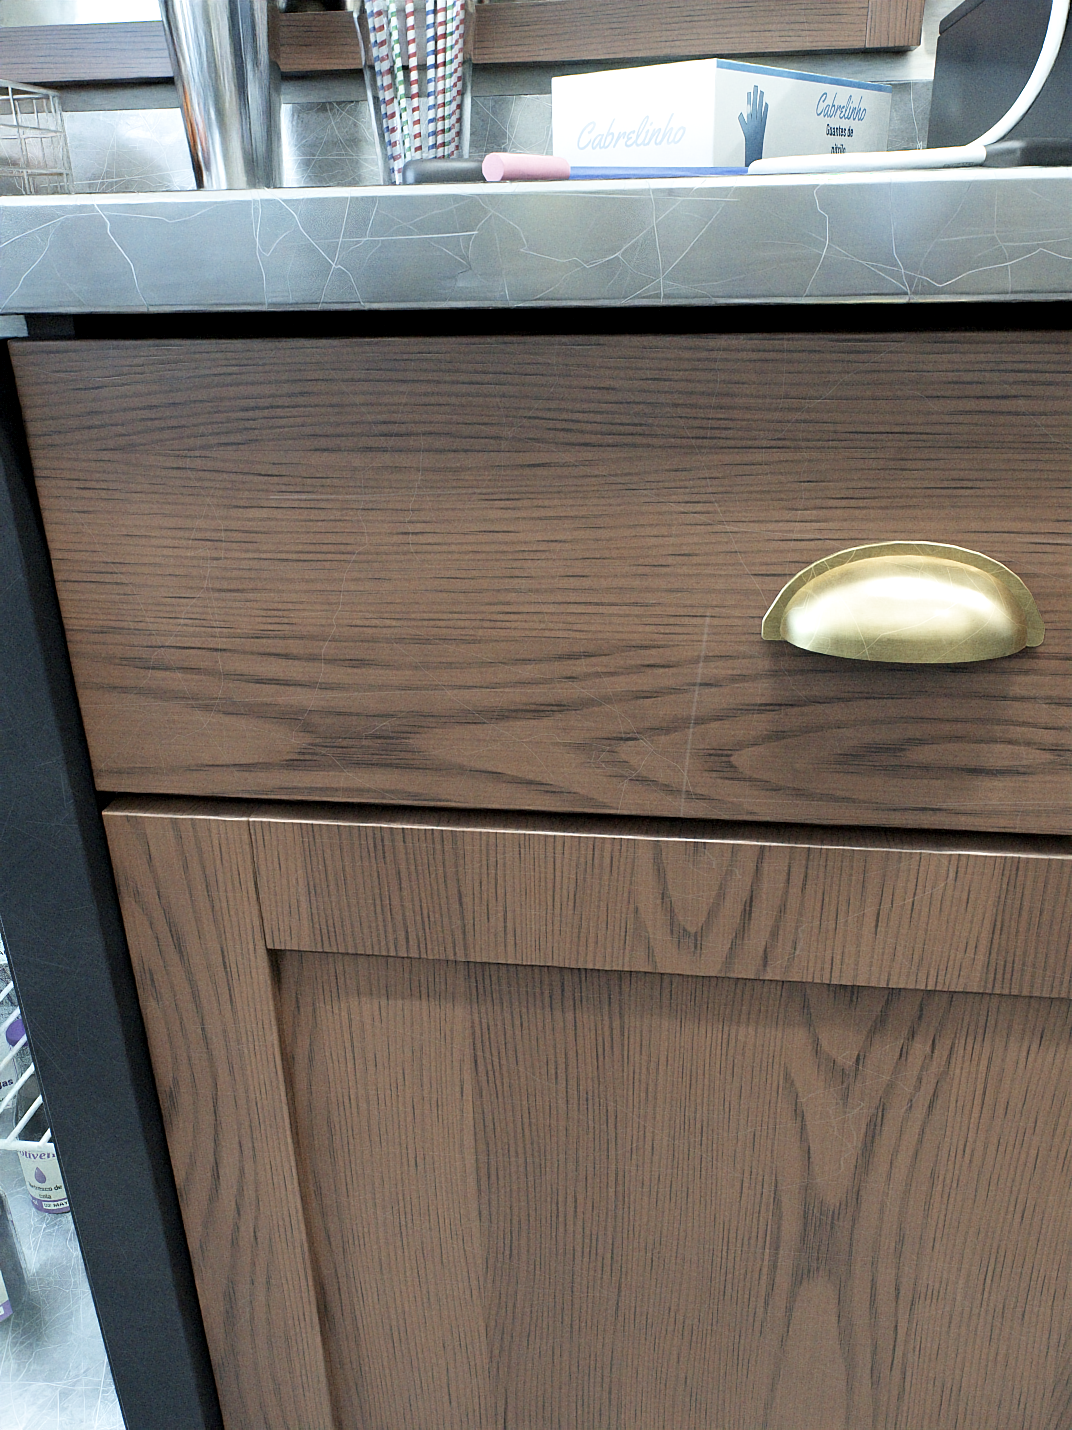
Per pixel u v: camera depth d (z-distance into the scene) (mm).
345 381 422
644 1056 539
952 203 355
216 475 444
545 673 459
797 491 417
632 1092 549
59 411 442
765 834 483
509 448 424
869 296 369
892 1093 528
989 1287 568
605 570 438
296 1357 647
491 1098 562
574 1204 583
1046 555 414
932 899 477
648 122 642
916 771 454
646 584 438
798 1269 580
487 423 422
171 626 472
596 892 497
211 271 393
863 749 454
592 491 427
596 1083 549
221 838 511
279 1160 587
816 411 405
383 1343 644
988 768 450
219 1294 634
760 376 402
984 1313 575
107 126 952
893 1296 579
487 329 839
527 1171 578
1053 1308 568
